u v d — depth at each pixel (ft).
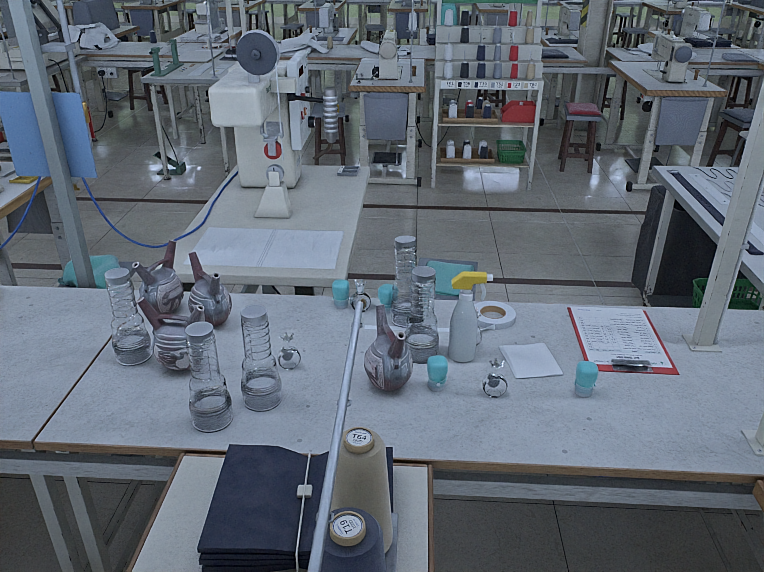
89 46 19.664
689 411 5.152
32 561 6.855
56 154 6.301
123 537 7.123
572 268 12.677
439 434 4.916
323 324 6.259
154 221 14.642
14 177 9.707
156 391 5.362
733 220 5.333
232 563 3.808
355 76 16.336
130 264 9.530
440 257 13.086
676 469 4.605
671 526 7.263
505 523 7.295
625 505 7.524
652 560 6.875
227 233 7.832
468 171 17.609
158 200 15.746
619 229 14.292
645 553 6.952
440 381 5.318
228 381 5.480
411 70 15.590
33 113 6.257
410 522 4.195
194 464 4.641
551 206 15.444
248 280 6.945
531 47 15.470
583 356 5.791
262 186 9.133
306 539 3.888
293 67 8.234
